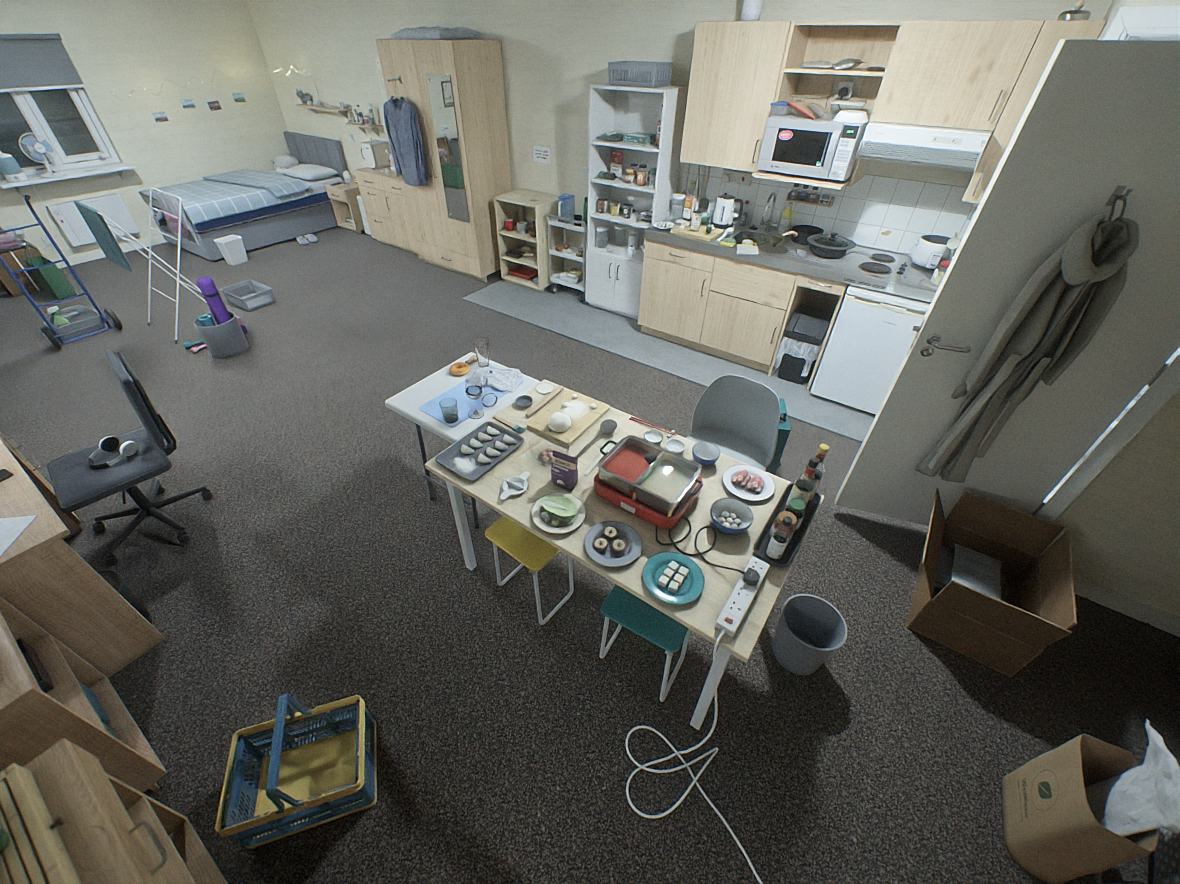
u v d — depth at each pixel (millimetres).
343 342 4345
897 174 3256
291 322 4635
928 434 2351
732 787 1811
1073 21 2290
